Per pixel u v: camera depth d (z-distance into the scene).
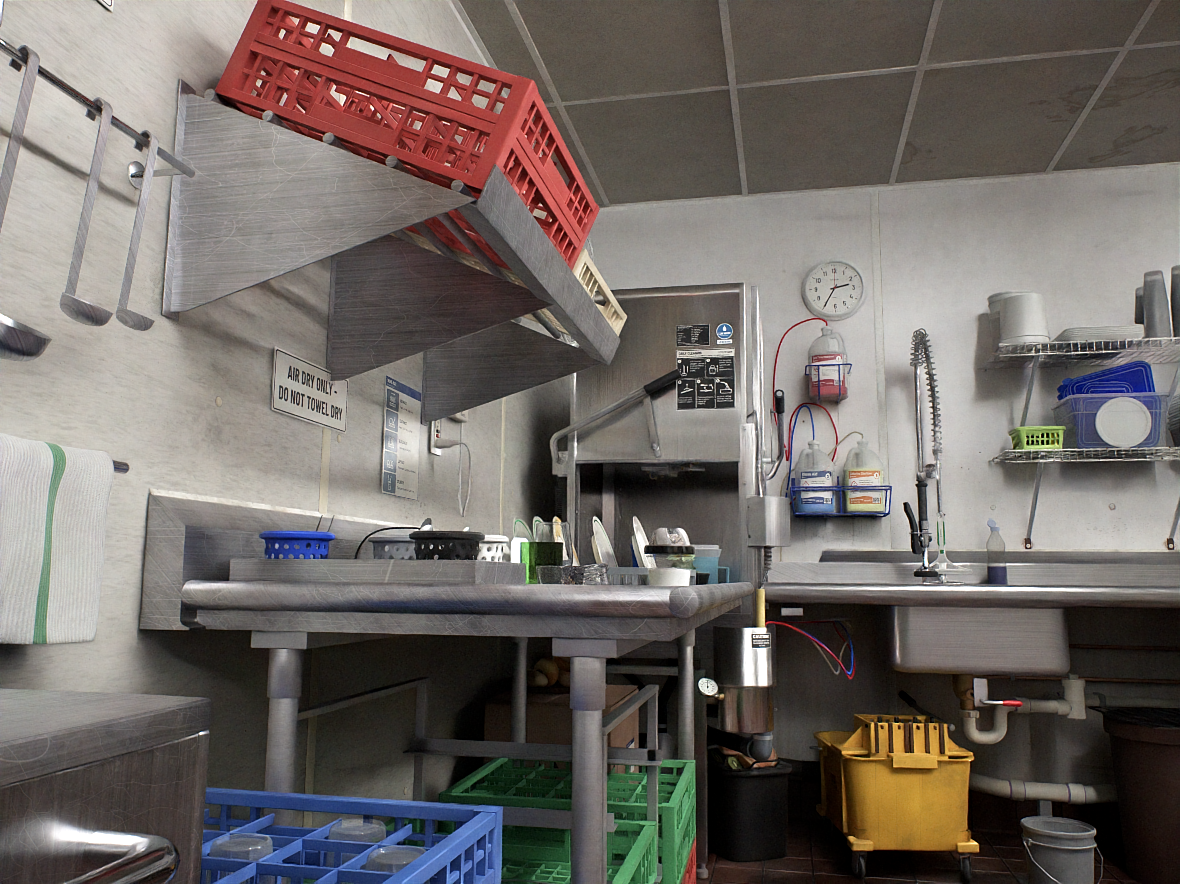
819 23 2.830
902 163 3.775
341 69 1.457
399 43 1.442
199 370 1.522
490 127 1.389
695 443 3.158
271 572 1.406
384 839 1.068
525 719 2.545
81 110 1.277
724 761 3.488
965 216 3.903
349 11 2.077
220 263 1.439
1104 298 3.742
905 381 3.858
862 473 3.678
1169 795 2.884
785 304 4.008
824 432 3.897
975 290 3.852
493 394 2.422
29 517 1.073
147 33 1.414
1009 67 3.062
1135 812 2.976
